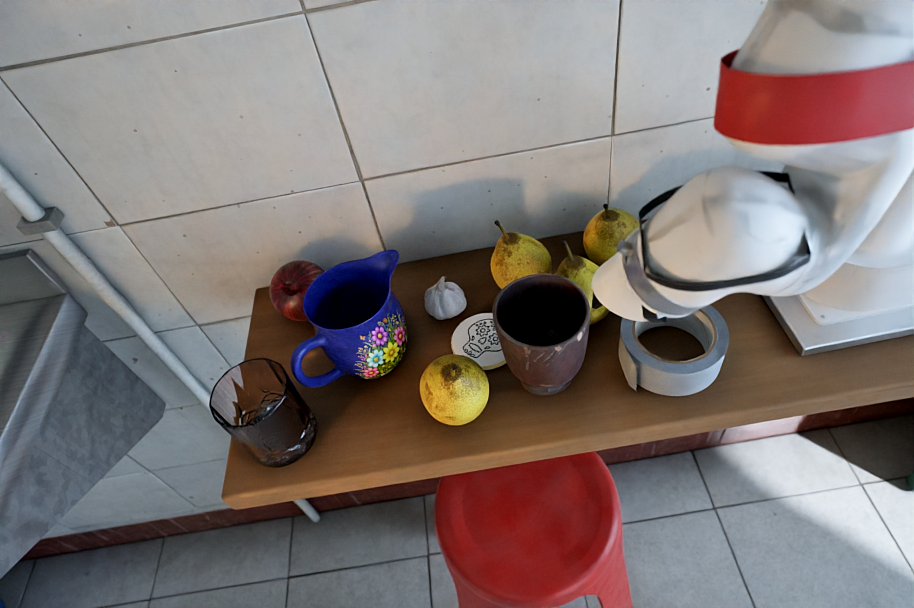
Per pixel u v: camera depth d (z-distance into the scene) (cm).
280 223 73.9
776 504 129.3
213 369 95.0
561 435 61.0
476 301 74.5
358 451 62.9
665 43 61.6
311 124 64.1
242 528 142.2
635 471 138.5
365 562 133.1
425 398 60.0
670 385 60.5
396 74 60.9
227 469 63.6
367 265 64.6
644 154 72.3
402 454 62.0
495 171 71.6
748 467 135.4
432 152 68.6
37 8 52.4
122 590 136.3
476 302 74.4
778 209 35.8
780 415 61.3
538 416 62.8
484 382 60.4
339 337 60.1
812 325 63.7
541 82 63.4
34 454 70.6
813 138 32.3
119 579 138.1
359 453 62.7
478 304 74.1
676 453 140.2
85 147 63.0
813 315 64.0
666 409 61.3
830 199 37.3
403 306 75.6
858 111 31.4
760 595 118.3
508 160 70.6
